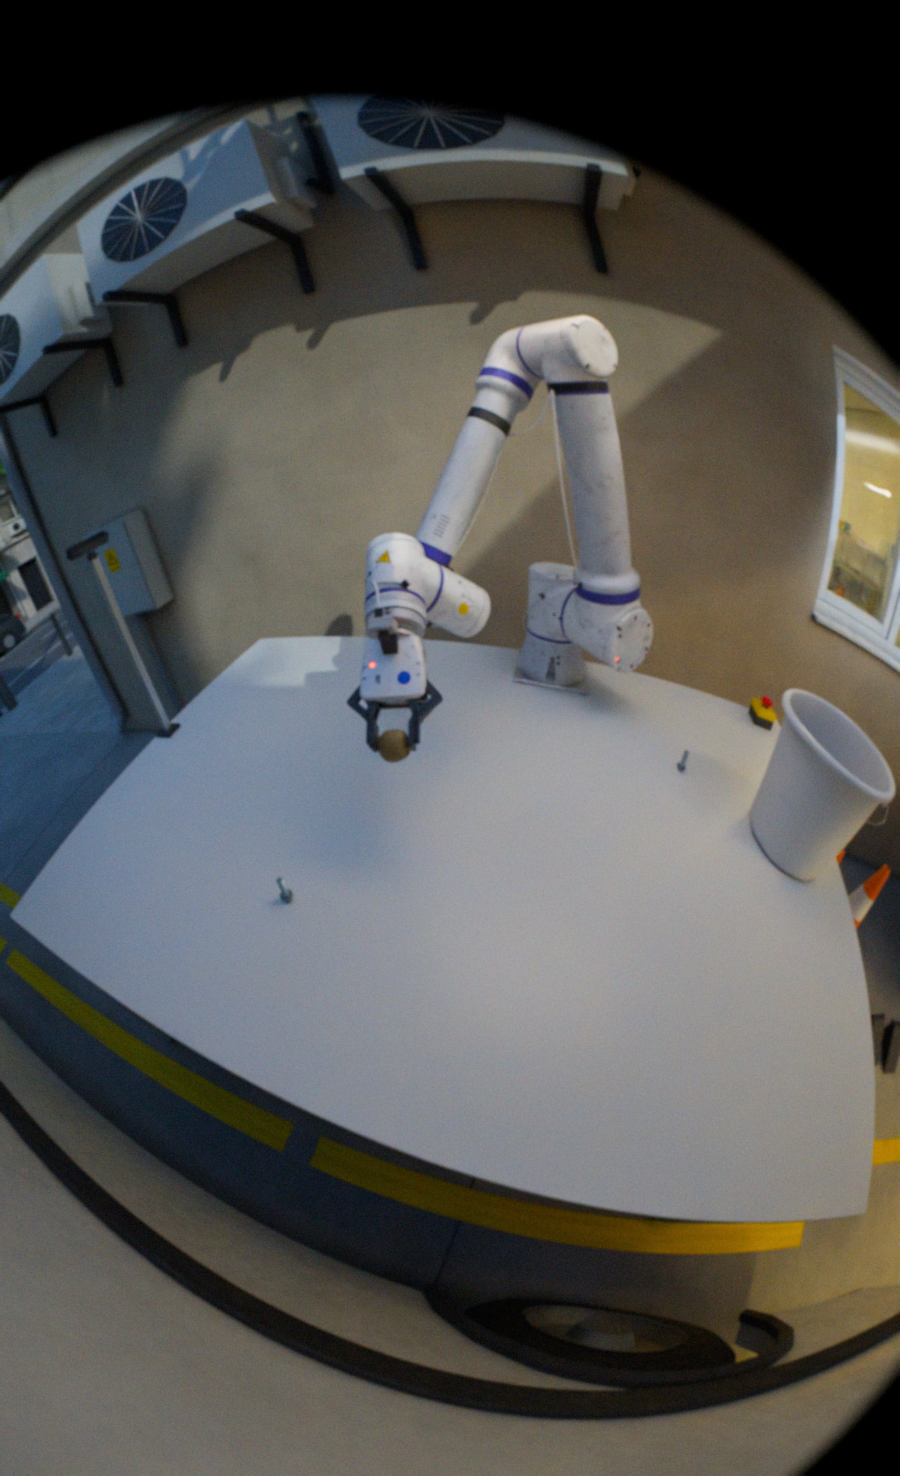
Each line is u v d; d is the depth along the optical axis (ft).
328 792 2.908
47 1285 0.652
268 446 4.071
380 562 1.862
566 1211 2.993
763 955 1.563
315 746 3.268
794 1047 1.222
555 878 2.171
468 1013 1.842
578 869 2.173
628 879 2.063
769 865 1.848
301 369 3.054
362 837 2.602
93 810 3.408
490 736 2.988
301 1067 1.832
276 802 2.946
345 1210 3.469
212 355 2.958
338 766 3.062
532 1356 1.059
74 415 3.750
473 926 2.104
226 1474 0.266
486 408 1.546
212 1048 1.952
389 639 1.786
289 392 3.358
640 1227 2.630
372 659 1.960
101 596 7.025
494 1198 3.267
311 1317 1.275
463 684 3.492
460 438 1.746
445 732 3.099
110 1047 4.952
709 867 1.969
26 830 8.623
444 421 3.228
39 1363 0.351
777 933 1.596
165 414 3.794
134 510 5.296
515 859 2.298
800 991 1.362
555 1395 0.692
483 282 1.527
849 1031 1.086
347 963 2.115
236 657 7.298
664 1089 1.393
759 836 1.919
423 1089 1.677
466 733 3.053
